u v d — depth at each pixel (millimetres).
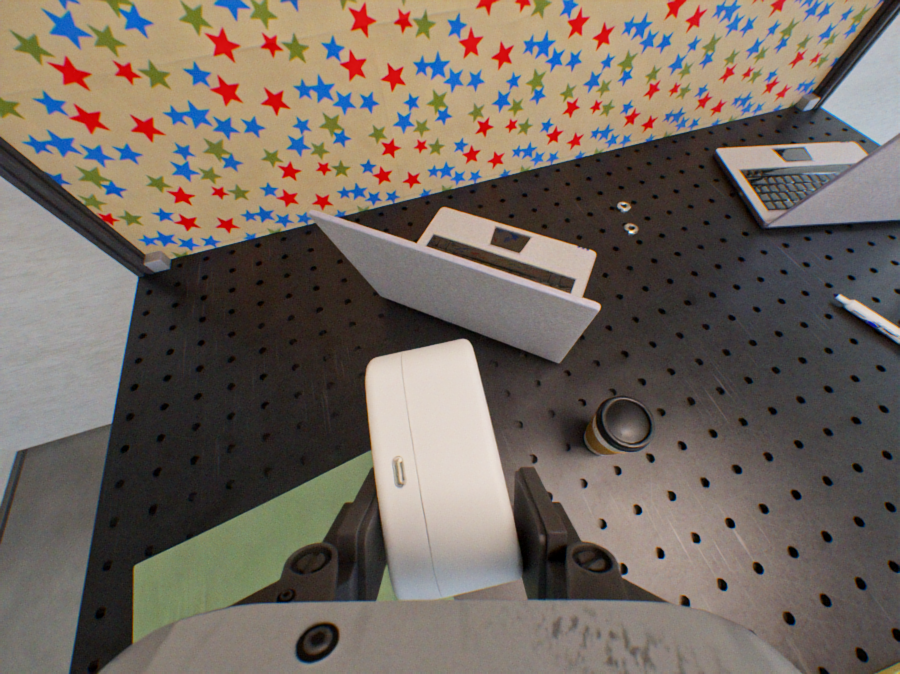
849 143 757
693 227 667
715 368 524
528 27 533
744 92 774
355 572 87
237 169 574
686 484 447
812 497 434
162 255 648
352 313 595
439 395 112
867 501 429
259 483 465
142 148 506
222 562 420
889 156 476
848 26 711
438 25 495
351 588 83
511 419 496
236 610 51
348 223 359
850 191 550
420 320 584
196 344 575
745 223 668
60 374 978
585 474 457
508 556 98
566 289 588
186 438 498
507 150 708
